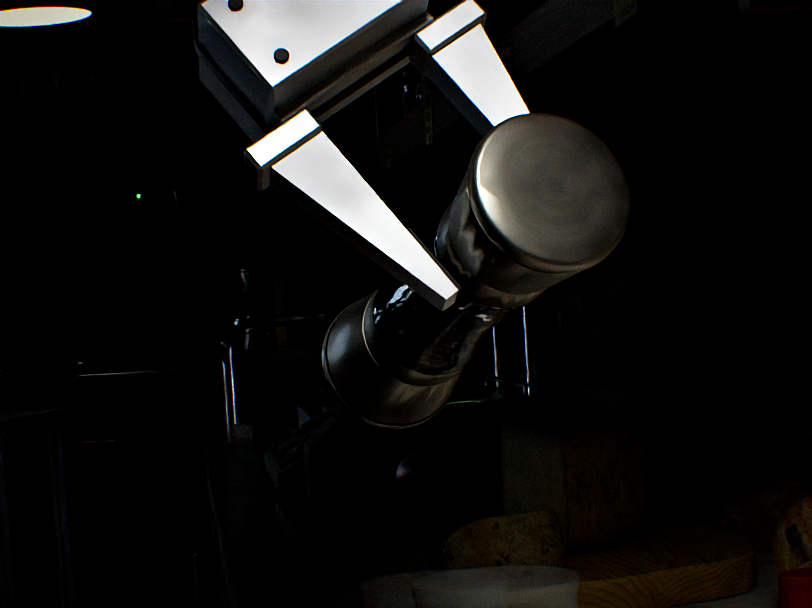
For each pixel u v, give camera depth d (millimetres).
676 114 2246
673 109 2258
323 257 5789
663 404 2342
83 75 5603
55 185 5697
